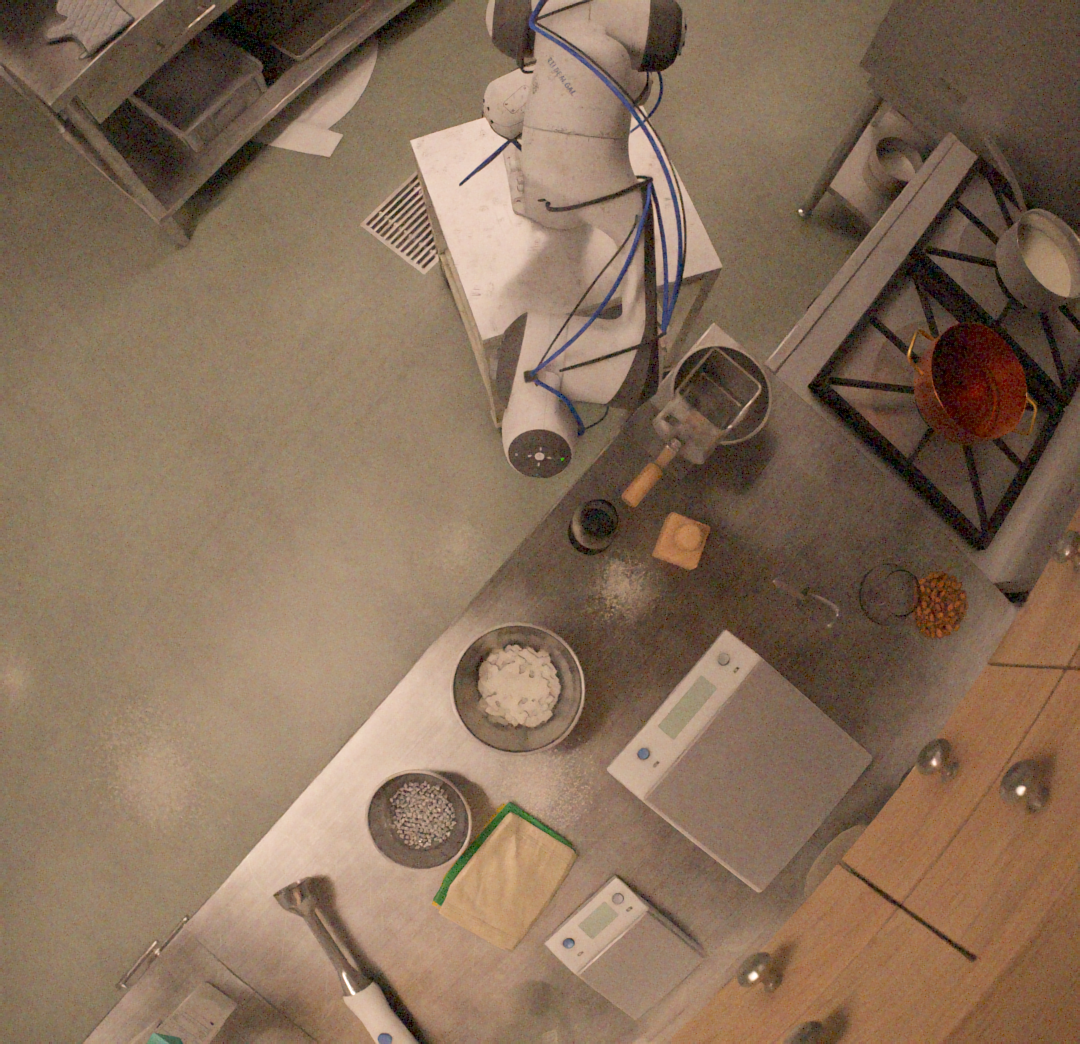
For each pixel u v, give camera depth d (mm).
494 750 1068
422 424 2071
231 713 1980
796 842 1075
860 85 2217
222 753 1966
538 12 716
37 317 2118
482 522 2041
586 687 1155
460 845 1080
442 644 1163
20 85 1700
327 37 1984
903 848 557
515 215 1425
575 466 2058
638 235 798
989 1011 334
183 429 2071
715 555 1178
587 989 1097
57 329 2112
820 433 1201
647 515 1186
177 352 2099
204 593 2018
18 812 1934
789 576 1175
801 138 2185
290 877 1118
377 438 2067
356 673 1994
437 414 2074
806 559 1178
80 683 1985
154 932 1897
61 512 2044
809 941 566
